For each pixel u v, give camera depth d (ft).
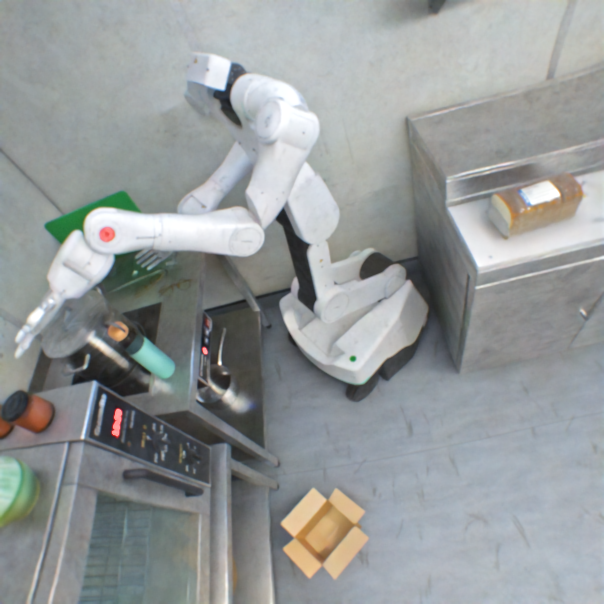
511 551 4.207
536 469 4.614
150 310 4.182
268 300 7.355
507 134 3.669
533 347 4.773
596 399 4.832
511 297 3.750
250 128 2.750
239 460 5.295
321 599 4.521
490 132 3.762
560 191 3.053
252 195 2.614
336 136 4.653
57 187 4.830
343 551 4.309
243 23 3.484
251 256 6.347
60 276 2.239
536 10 3.541
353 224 5.931
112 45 3.519
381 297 5.433
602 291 3.795
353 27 3.586
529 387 5.228
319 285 4.547
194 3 3.301
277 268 6.644
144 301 4.324
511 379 5.380
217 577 3.198
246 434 5.494
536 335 4.498
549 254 3.230
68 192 4.921
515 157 3.445
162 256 4.362
